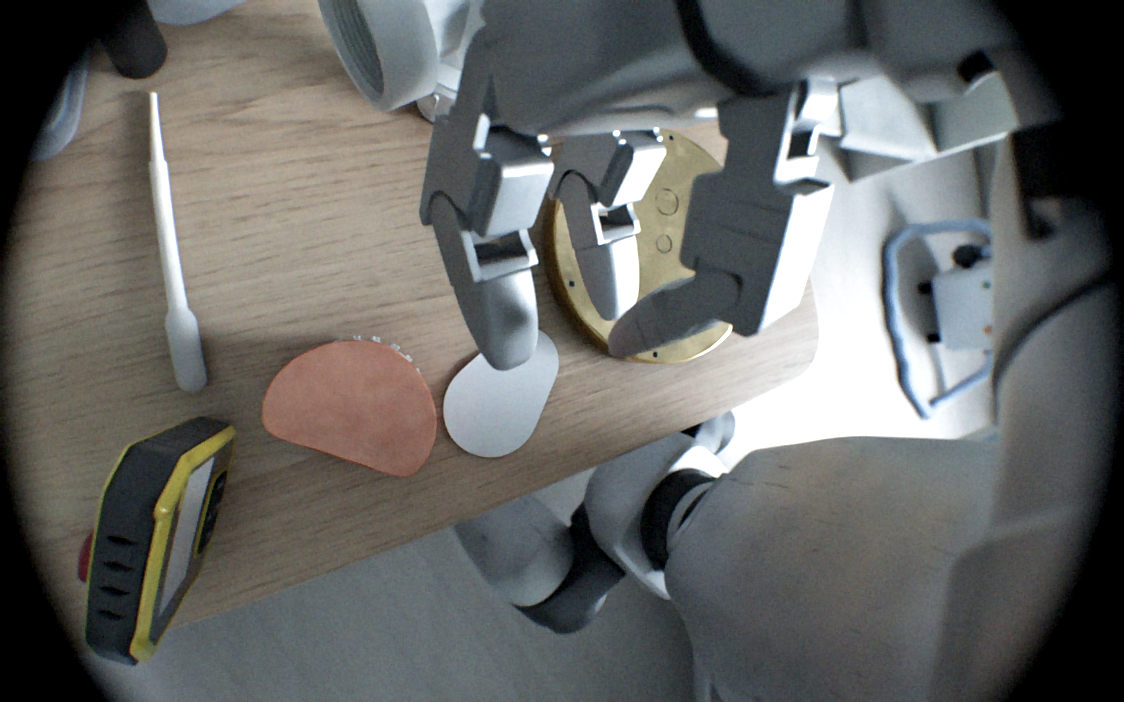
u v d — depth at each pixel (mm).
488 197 133
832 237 1614
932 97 81
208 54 225
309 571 245
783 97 95
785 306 126
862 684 182
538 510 492
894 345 1737
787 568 254
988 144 1973
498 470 285
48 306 198
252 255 236
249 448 235
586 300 286
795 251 114
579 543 476
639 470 444
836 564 232
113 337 211
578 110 103
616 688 1282
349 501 253
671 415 332
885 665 178
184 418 224
